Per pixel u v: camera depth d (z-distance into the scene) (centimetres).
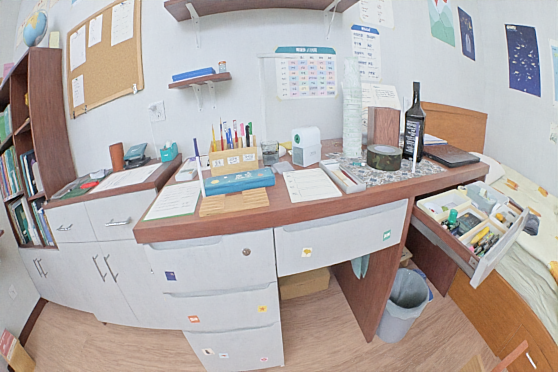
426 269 105.9
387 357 70.8
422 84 105.5
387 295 67.7
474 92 114.3
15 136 41.3
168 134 92.8
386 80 101.6
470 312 67.3
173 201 54.0
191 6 63.5
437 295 91.1
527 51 47.3
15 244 54.4
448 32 94.2
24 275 58.2
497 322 45.6
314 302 108.6
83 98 73.6
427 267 105.1
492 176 79.8
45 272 66.7
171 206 51.3
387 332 75.5
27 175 51.6
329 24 87.7
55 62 54.6
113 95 78.2
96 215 61.1
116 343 75.9
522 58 56.5
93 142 84.0
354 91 67.1
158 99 86.3
